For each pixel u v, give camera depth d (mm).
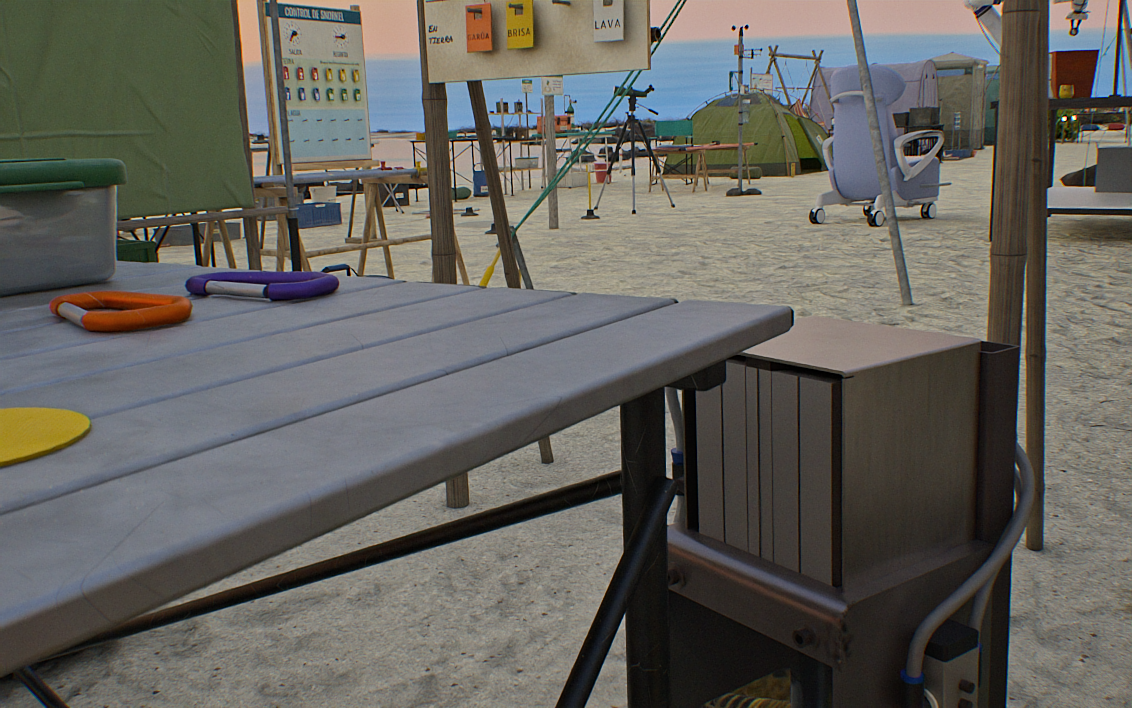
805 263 6207
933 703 609
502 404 346
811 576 618
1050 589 1869
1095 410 2971
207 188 3435
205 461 296
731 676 760
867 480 595
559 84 8700
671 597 716
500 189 2379
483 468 2626
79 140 3066
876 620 596
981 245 6766
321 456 297
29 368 427
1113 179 7616
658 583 528
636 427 511
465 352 429
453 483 2341
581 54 1938
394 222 9996
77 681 1657
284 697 1590
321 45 7447
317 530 269
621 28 1858
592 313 510
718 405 659
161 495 269
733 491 660
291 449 304
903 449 610
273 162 7240
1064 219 8209
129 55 3173
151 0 3216
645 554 496
